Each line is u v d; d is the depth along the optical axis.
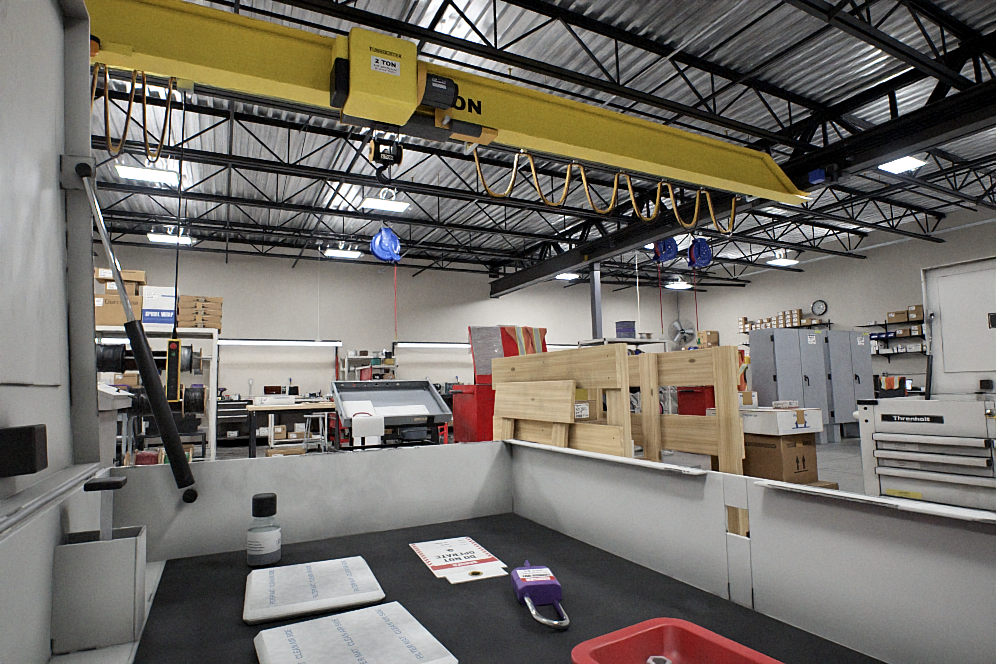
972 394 2.027
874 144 5.397
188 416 7.067
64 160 0.584
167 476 0.613
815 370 8.341
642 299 15.781
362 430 4.102
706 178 5.408
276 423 10.890
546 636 0.401
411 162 7.512
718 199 7.002
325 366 11.527
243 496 0.647
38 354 0.479
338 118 5.042
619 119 4.975
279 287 11.261
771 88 5.675
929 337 2.201
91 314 0.599
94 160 0.597
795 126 6.376
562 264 10.461
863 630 0.362
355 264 12.040
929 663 0.326
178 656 0.378
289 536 0.666
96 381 0.595
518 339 4.955
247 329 10.900
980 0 4.315
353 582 0.492
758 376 8.181
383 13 4.446
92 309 0.600
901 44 4.035
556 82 5.584
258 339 10.556
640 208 8.887
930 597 0.327
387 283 12.333
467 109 4.268
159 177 6.183
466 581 0.520
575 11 4.505
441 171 7.794
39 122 0.507
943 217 10.170
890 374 11.025
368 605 0.466
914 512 0.338
